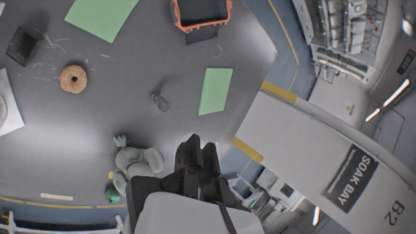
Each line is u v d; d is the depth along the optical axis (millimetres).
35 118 364
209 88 757
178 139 804
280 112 977
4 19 172
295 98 915
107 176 642
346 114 4103
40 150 407
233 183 3510
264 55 922
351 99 4004
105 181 646
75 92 409
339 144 671
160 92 625
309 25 2381
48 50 320
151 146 721
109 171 638
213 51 683
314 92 5125
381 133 2527
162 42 534
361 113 3656
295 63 3284
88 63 418
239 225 92
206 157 154
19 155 350
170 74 615
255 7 1799
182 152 142
